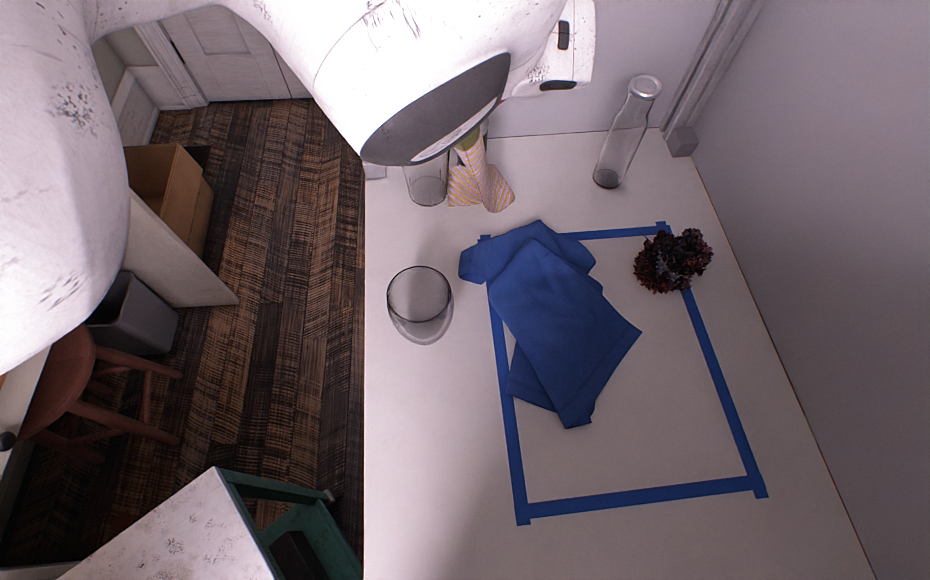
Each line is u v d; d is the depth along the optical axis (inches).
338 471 52.70
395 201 30.39
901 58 17.72
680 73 29.77
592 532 21.44
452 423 23.70
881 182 18.92
